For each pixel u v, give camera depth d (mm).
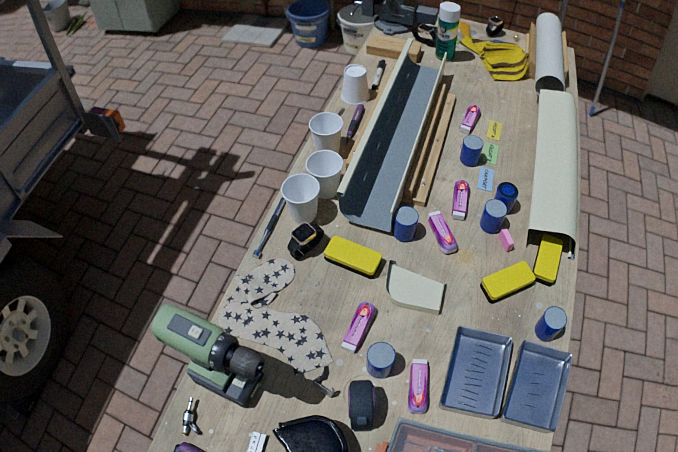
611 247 1991
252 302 929
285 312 920
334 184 1049
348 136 1186
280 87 2728
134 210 2223
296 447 706
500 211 974
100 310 1895
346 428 782
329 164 1083
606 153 2356
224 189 2276
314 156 1057
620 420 1506
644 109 2594
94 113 1803
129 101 2749
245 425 788
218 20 3274
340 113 1249
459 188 1061
